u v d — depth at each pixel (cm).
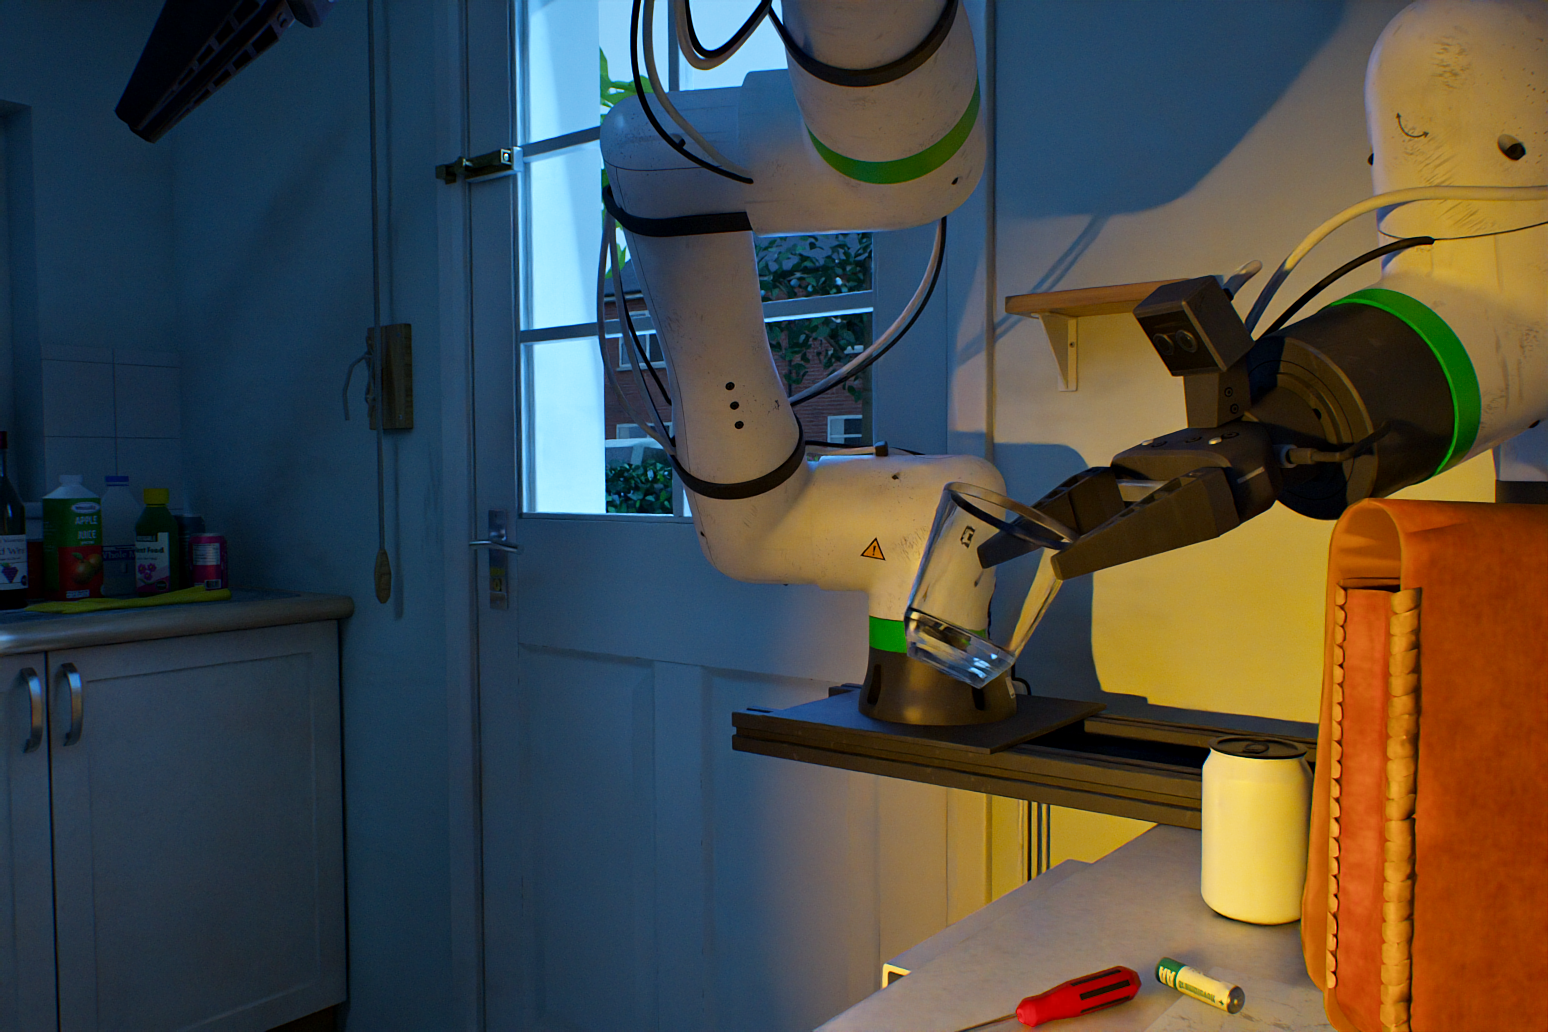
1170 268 131.4
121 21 254.2
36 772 189.4
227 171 248.9
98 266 251.9
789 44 75.4
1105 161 135.3
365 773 227.7
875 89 76.0
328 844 228.6
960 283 145.2
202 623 205.2
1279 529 125.6
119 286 255.2
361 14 218.8
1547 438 93.6
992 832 147.4
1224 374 60.1
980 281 143.6
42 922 190.6
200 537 231.2
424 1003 219.3
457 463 204.9
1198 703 131.5
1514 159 58.7
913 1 70.8
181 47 51.7
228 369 251.9
